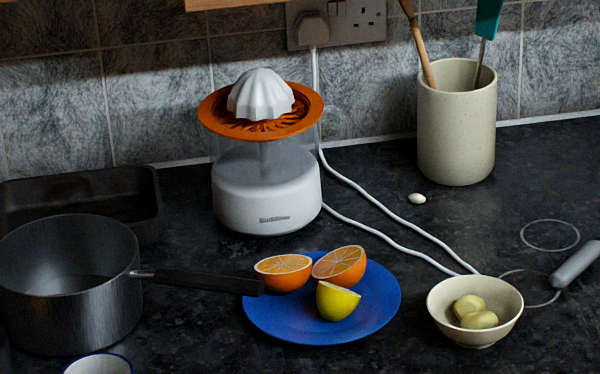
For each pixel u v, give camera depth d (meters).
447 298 1.742
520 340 1.712
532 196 1.990
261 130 1.865
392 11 2.041
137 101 2.045
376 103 2.114
